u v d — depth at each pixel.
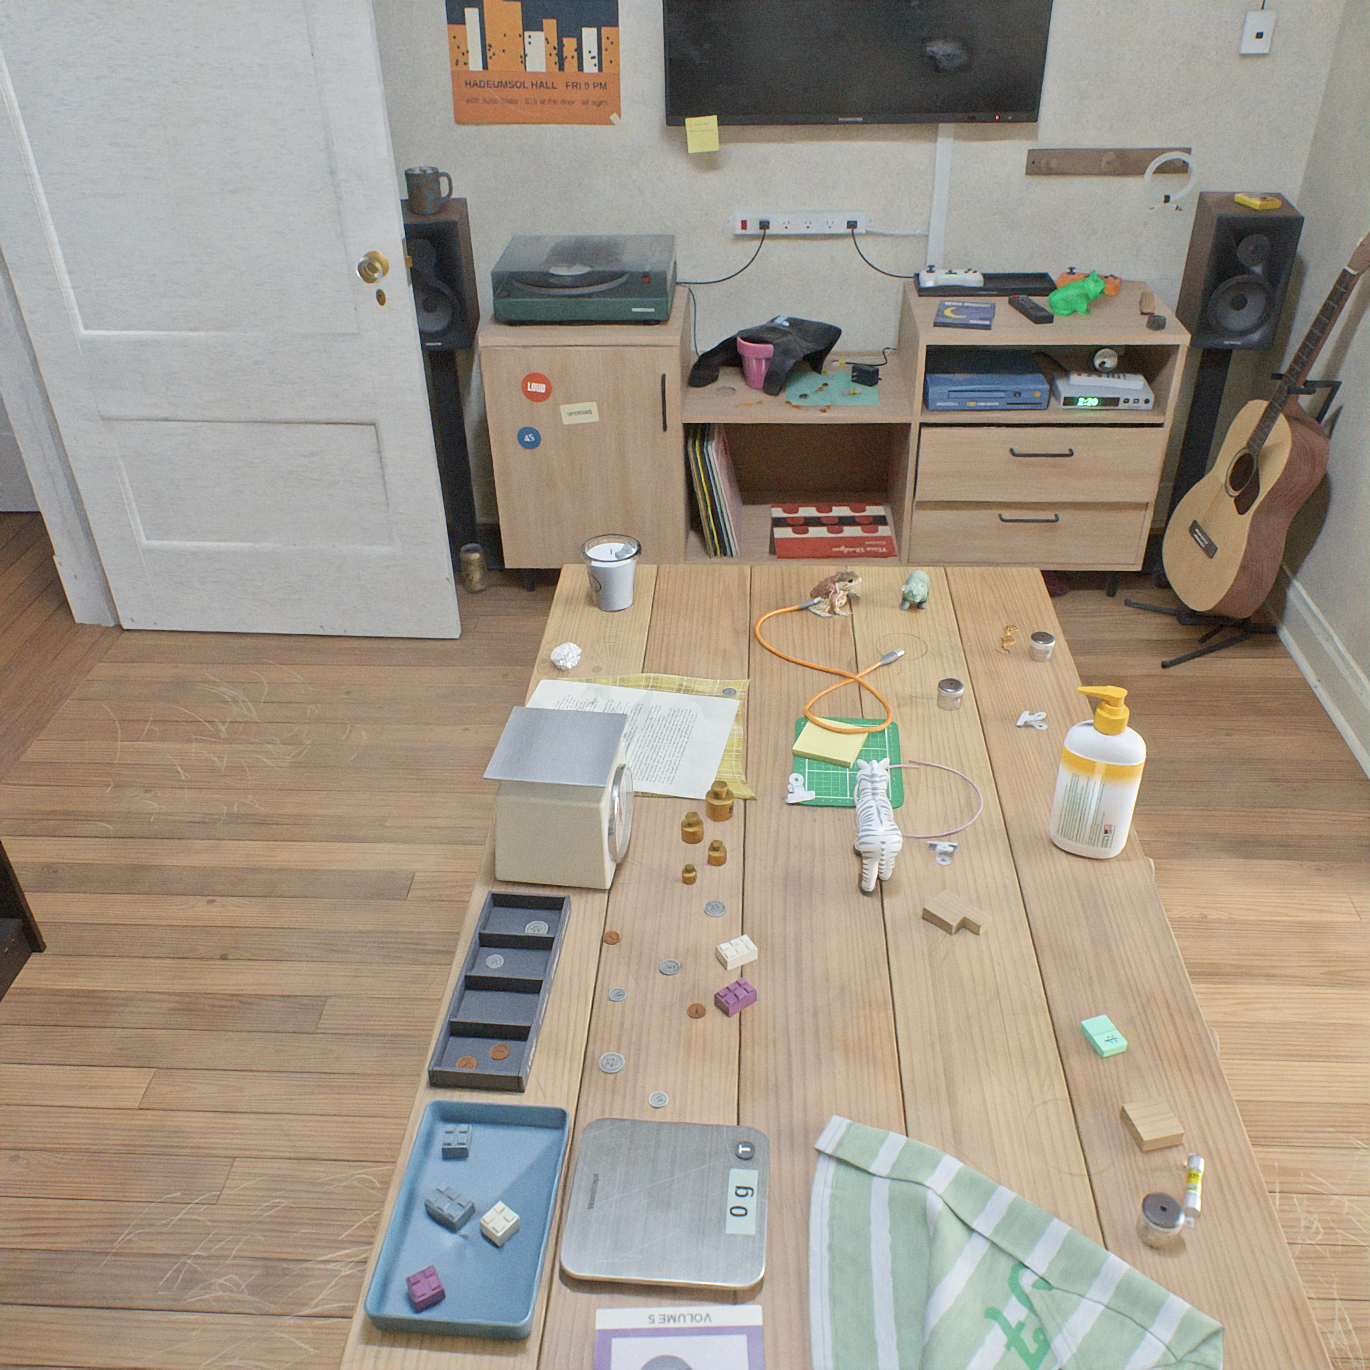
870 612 1.862
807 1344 0.963
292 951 2.335
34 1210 1.901
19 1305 1.778
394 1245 1.024
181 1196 1.916
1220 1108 1.132
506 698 3.009
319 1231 1.863
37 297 2.797
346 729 2.917
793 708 1.662
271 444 2.963
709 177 3.226
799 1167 1.090
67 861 2.555
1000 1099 1.145
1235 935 2.322
